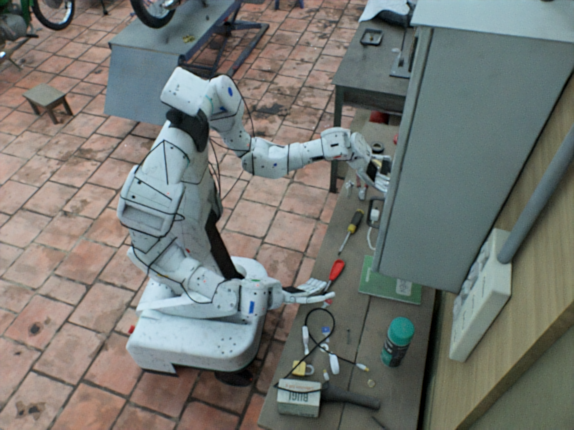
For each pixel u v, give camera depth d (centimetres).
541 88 65.6
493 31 61.3
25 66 412.4
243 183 301.9
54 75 400.3
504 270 68.9
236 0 358.4
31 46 436.6
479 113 71.8
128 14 476.8
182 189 111.8
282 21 456.0
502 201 83.4
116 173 312.3
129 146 331.4
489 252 73.3
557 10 64.7
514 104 68.7
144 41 316.2
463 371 85.0
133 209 115.6
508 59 64.1
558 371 49.1
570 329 48.6
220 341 186.8
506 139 73.6
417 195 89.4
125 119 353.7
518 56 63.3
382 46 252.9
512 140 73.4
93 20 469.8
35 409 207.6
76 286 251.5
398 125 312.7
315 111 353.0
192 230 142.5
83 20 470.5
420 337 135.7
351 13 462.5
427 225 94.8
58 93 345.3
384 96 227.6
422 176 85.3
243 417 202.5
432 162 82.1
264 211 284.5
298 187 297.9
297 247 264.8
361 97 239.2
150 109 313.4
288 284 248.0
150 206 109.8
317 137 331.7
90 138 339.1
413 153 82.0
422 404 135.3
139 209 112.3
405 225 97.1
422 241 99.1
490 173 79.6
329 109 354.2
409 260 105.6
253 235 272.1
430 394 125.6
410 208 92.7
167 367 201.7
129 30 327.8
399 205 93.1
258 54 414.1
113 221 282.9
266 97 367.7
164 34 322.2
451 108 72.7
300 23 451.5
